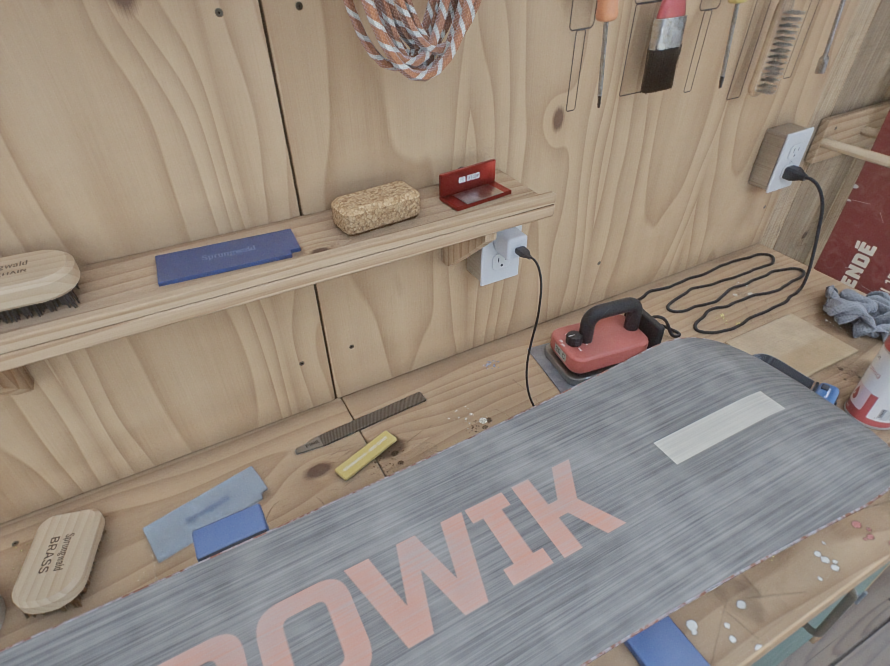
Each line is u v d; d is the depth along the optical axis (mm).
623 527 568
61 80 521
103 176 579
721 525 570
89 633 497
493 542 556
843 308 1007
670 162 991
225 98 592
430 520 576
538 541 557
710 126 990
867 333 1012
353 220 643
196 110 586
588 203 947
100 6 506
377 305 846
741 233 1235
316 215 704
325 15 596
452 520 576
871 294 1085
